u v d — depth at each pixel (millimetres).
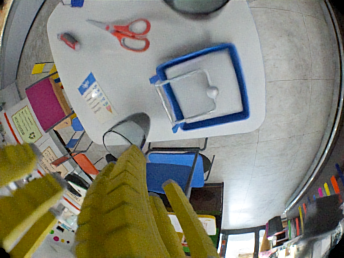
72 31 236
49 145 1895
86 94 344
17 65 1432
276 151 1045
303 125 797
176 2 122
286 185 1252
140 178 77
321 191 574
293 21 396
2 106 1427
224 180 1478
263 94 216
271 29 538
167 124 324
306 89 637
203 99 235
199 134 314
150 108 312
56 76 936
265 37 595
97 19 211
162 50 230
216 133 299
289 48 550
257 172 1265
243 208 1811
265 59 686
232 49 175
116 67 275
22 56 1338
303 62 542
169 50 227
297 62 573
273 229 1635
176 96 247
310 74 554
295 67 603
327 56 350
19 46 968
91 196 64
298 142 898
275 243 1401
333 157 492
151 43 227
